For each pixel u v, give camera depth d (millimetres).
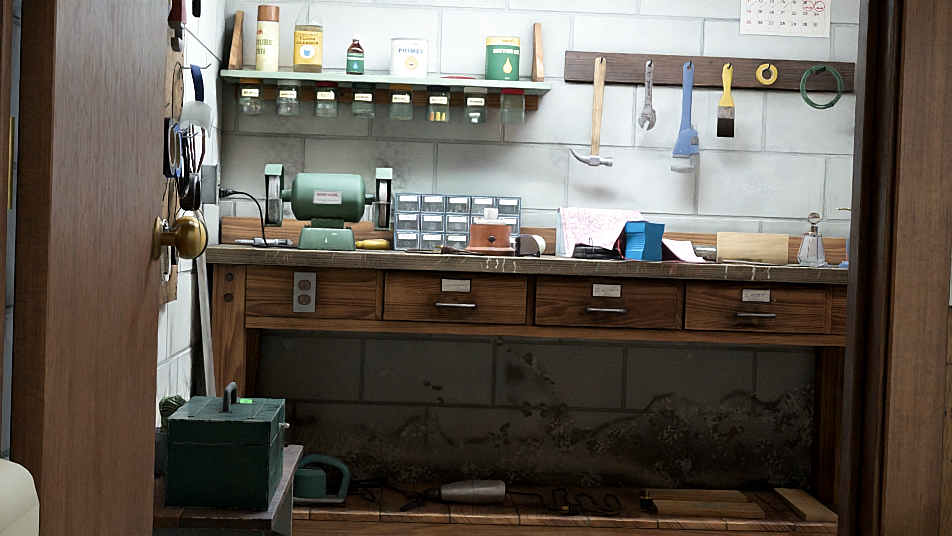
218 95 4648
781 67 4832
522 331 4257
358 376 4815
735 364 4874
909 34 1468
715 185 4854
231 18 4762
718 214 4857
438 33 4799
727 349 4874
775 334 4293
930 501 1483
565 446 4852
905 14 1468
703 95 4844
